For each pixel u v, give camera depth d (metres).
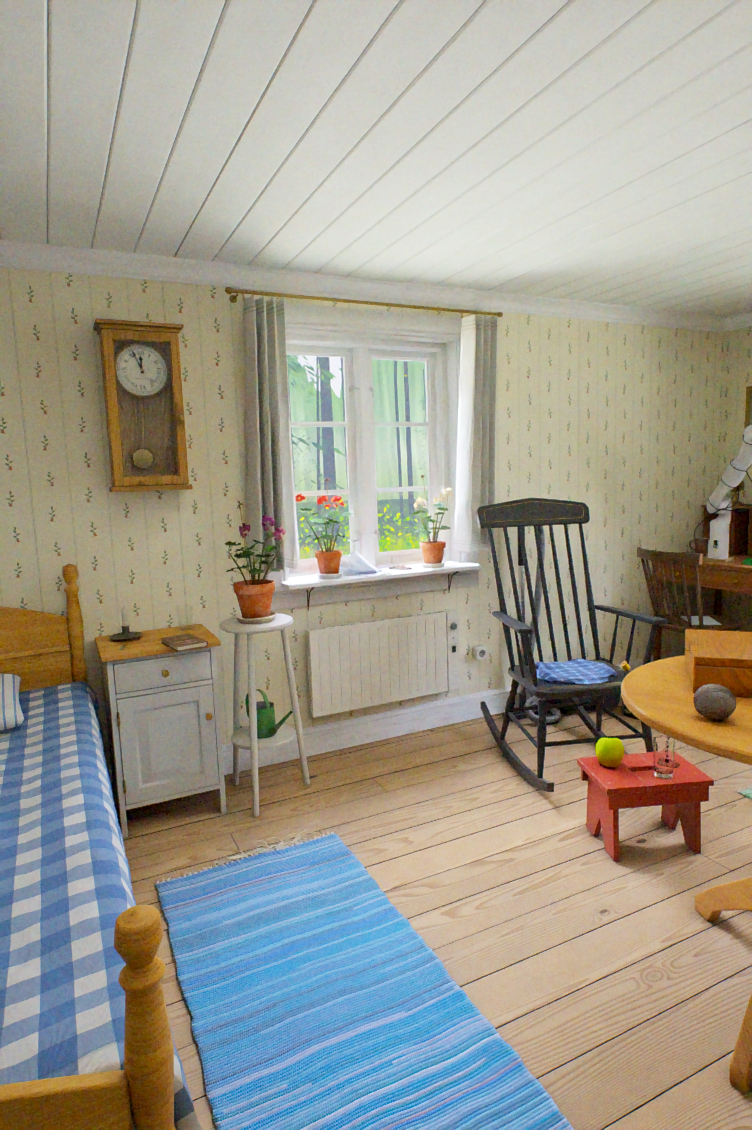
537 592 3.346
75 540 2.568
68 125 1.597
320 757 3.059
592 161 1.878
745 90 1.548
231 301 2.727
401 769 2.906
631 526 3.837
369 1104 1.354
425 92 1.510
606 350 3.623
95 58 1.350
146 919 0.761
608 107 1.600
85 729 2.039
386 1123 1.313
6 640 2.445
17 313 2.408
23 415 2.449
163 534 2.708
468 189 2.045
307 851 2.281
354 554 3.050
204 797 2.713
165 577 2.729
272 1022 1.567
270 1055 1.478
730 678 1.516
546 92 1.527
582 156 1.847
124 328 2.443
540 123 1.663
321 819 2.503
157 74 1.409
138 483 2.521
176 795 2.489
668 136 1.751
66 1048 0.870
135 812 2.609
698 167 1.943
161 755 2.450
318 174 1.899
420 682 3.229
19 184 1.896
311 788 2.757
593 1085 1.385
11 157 1.740
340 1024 1.555
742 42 1.371
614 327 3.631
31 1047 0.881
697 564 3.601
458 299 3.168
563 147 1.790
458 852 2.254
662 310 3.678
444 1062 1.445
